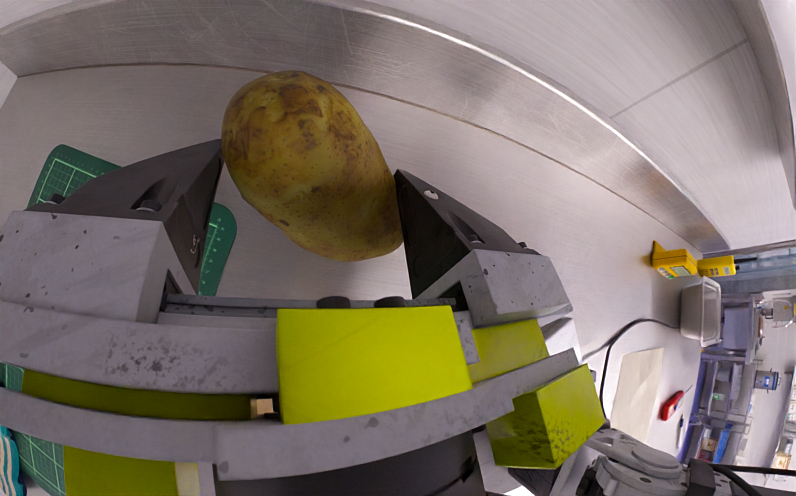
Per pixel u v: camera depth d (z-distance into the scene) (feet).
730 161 0.663
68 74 0.523
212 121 0.704
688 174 0.910
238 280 0.673
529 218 0.962
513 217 0.940
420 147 0.877
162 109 0.657
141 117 0.632
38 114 0.468
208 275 0.643
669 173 0.886
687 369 1.337
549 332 0.889
